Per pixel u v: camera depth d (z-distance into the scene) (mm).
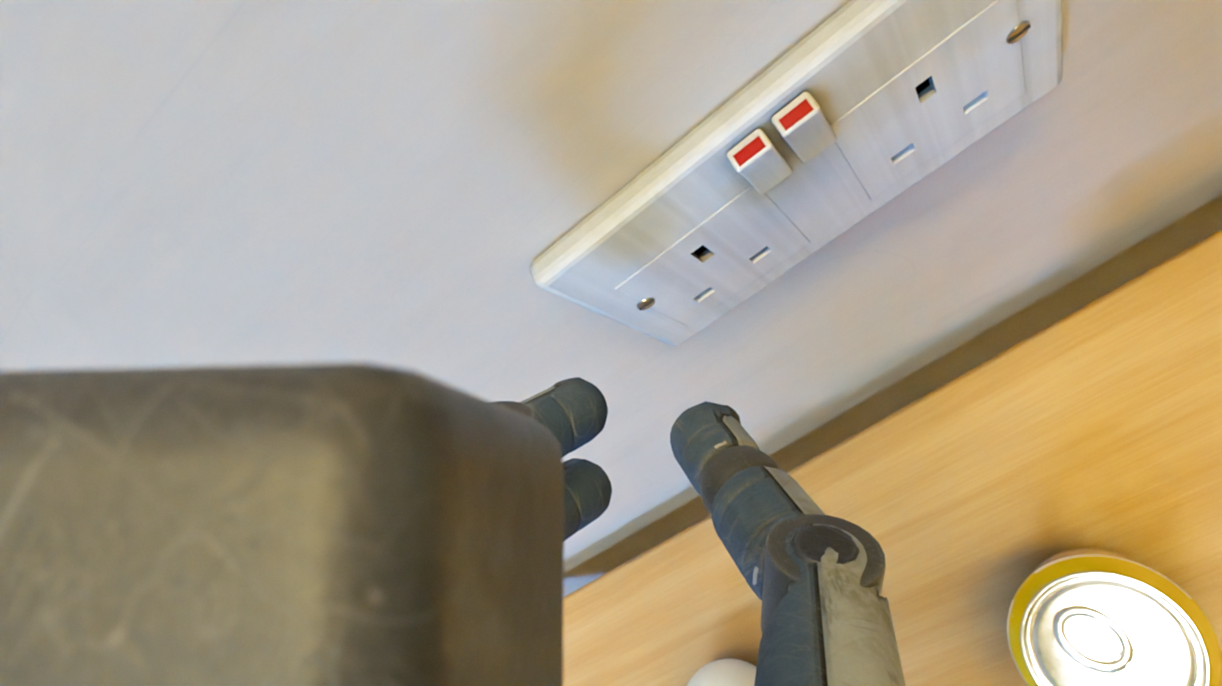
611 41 145
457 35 131
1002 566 371
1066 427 367
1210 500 331
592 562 579
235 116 127
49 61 108
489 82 142
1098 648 256
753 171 179
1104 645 255
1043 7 174
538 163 167
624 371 285
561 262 191
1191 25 226
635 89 159
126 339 164
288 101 129
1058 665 261
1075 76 225
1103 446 357
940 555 388
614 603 491
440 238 176
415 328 204
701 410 171
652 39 148
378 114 138
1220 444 333
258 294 168
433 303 197
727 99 173
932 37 168
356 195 154
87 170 125
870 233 264
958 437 393
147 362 173
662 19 145
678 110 169
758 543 131
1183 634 244
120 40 109
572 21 137
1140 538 343
